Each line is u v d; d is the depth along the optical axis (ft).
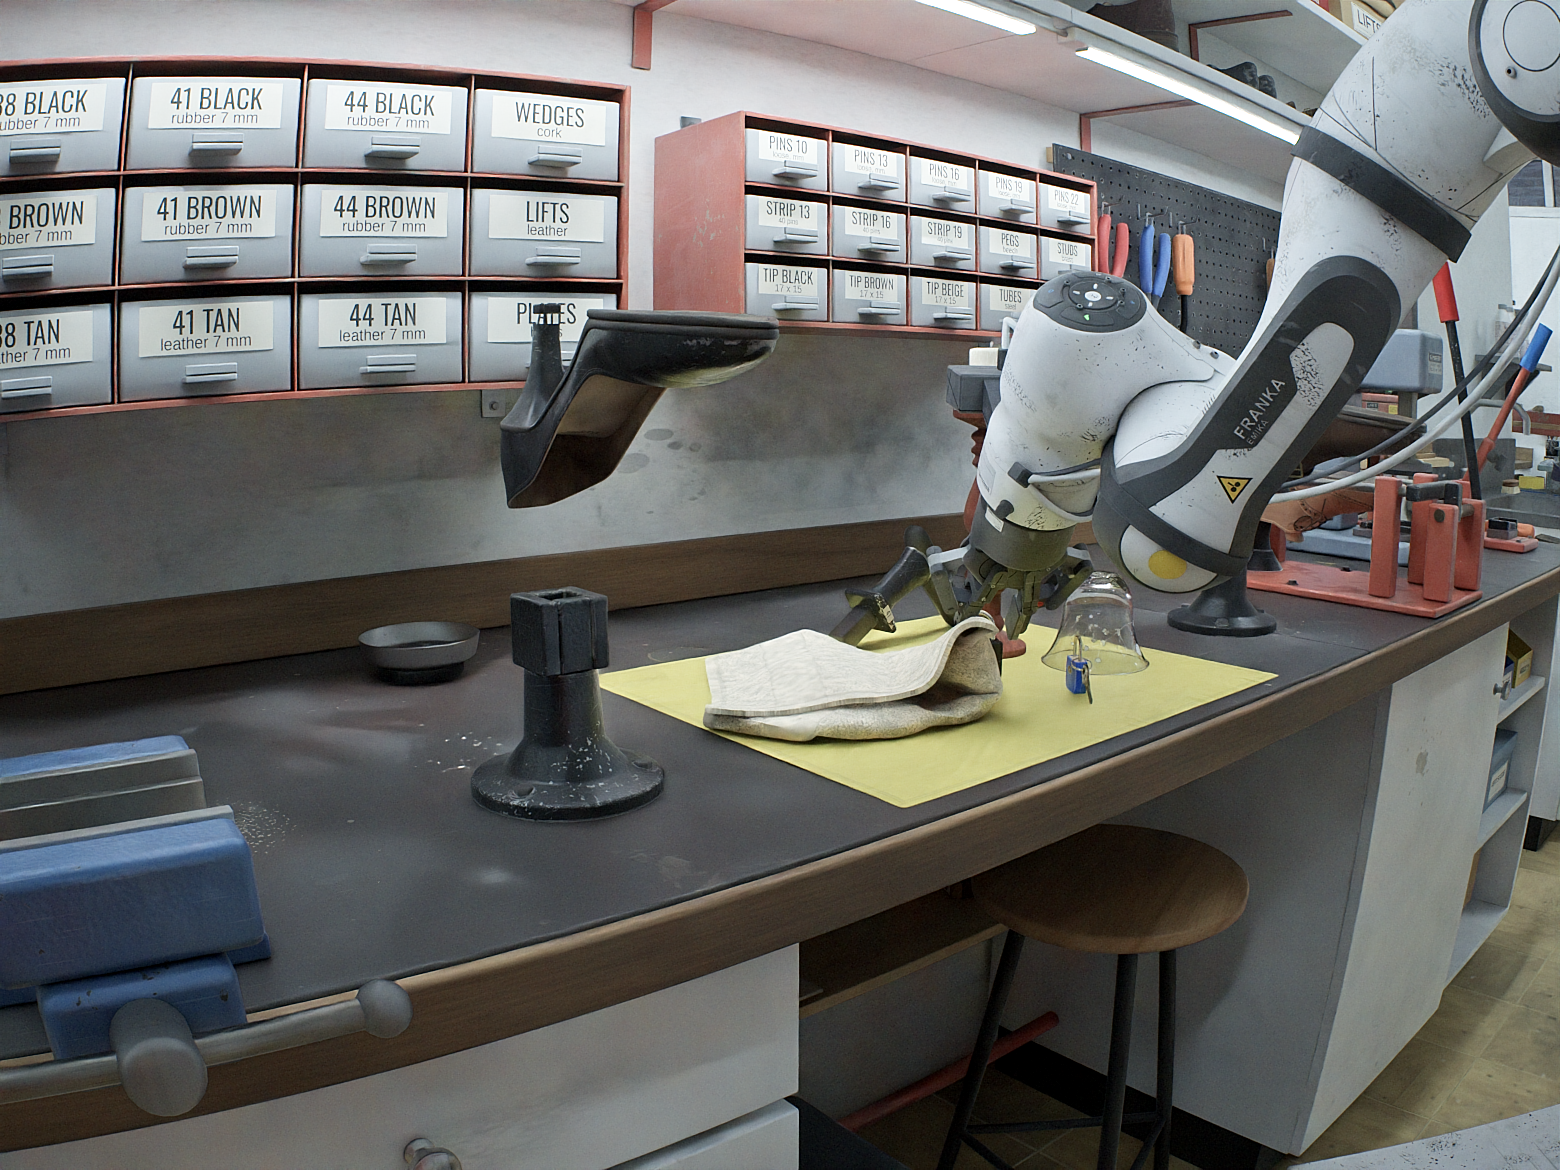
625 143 3.341
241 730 2.691
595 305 3.376
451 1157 1.701
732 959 1.906
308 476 3.507
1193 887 3.914
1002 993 4.367
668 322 1.714
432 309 3.055
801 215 3.928
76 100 2.301
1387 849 4.345
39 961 1.016
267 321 2.760
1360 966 4.405
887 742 2.695
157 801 1.407
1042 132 5.468
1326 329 1.804
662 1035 2.053
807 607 4.326
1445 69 1.506
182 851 1.135
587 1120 1.967
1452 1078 5.330
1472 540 4.364
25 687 2.909
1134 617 4.121
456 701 3.024
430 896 1.831
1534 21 1.153
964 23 4.178
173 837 1.161
